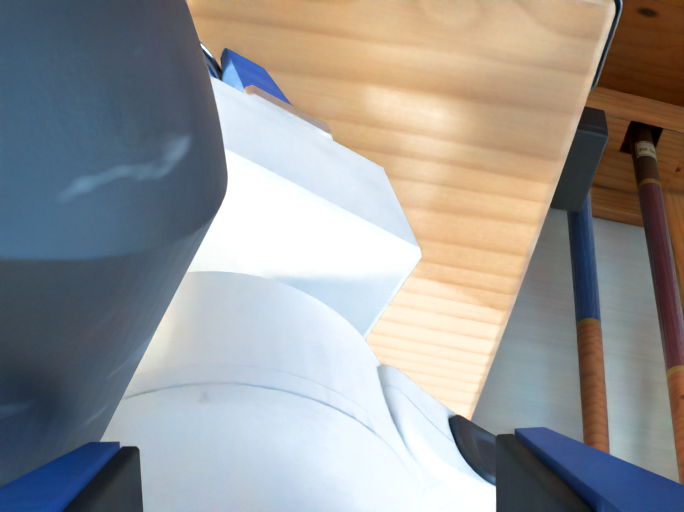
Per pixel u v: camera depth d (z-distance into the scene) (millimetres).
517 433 105
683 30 1440
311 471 182
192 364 198
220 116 269
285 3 471
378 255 266
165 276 100
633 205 1384
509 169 518
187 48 105
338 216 260
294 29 479
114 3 91
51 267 82
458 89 492
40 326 85
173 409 186
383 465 196
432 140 511
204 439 181
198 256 259
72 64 85
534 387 1126
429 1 465
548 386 1130
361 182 291
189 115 102
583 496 78
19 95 79
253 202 255
